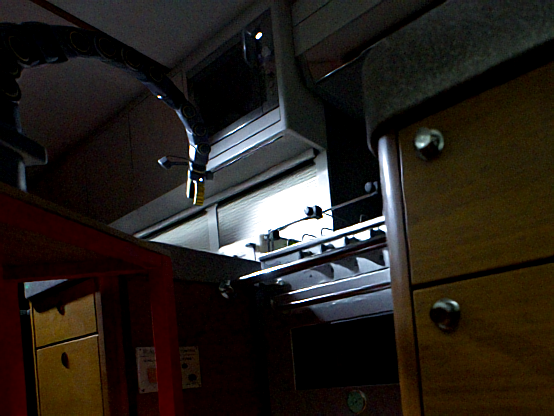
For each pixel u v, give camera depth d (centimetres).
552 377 39.3
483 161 42.1
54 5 146.5
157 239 229.7
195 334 111.5
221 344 117.8
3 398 53.5
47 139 222.5
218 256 118.0
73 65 174.2
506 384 41.6
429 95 43.3
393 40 45.3
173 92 106.7
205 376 112.8
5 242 73.6
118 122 206.4
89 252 83.0
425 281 46.0
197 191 126.6
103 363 94.7
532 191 39.6
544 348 39.6
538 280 39.6
